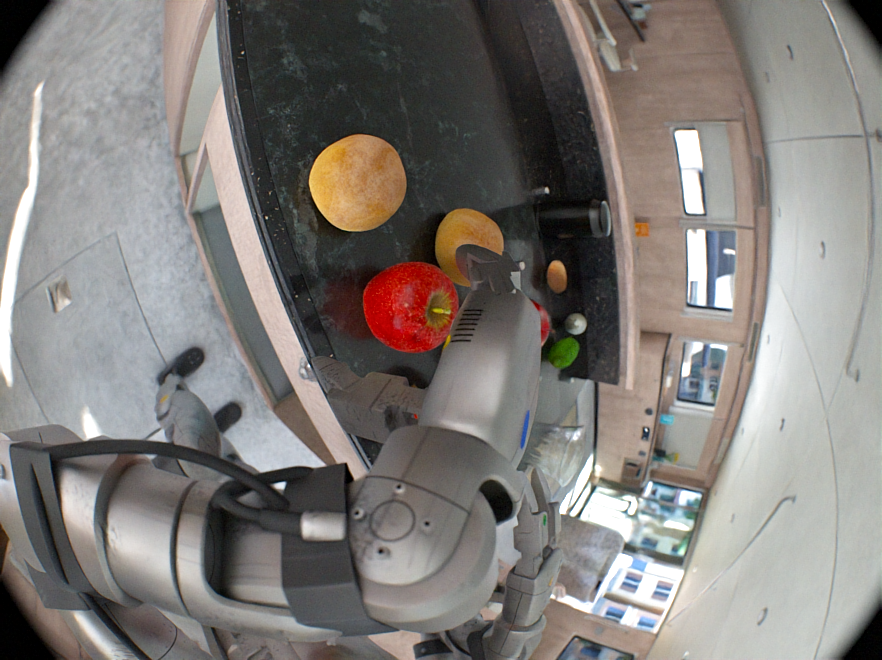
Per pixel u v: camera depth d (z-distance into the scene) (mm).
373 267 313
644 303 3234
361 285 305
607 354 739
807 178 814
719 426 2987
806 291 1037
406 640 913
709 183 2173
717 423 2998
